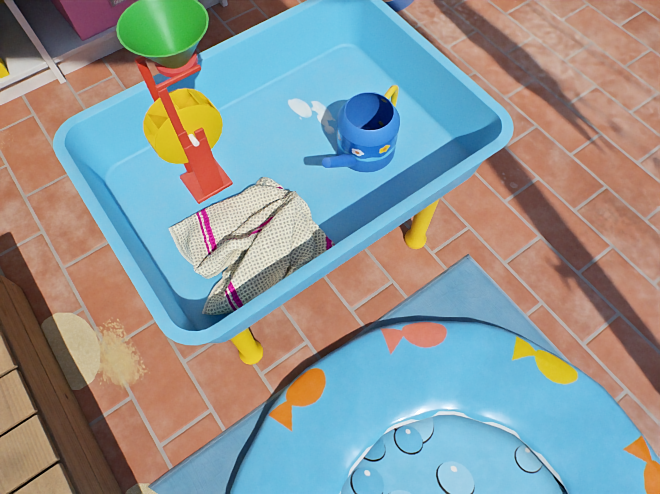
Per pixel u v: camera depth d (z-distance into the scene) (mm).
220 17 1742
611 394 1185
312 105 1098
